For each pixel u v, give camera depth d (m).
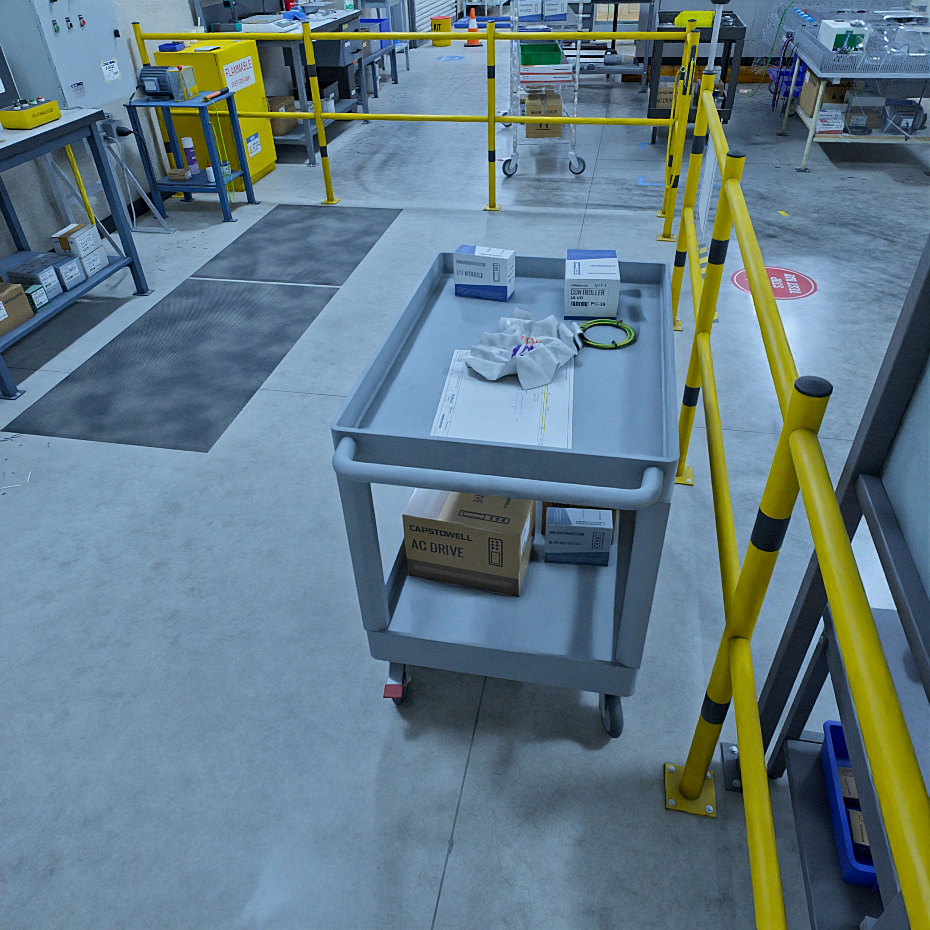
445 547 1.815
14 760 1.745
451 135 6.410
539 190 5.116
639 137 6.193
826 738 1.455
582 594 1.854
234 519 2.419
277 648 1.991
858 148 5.754
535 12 4.895
